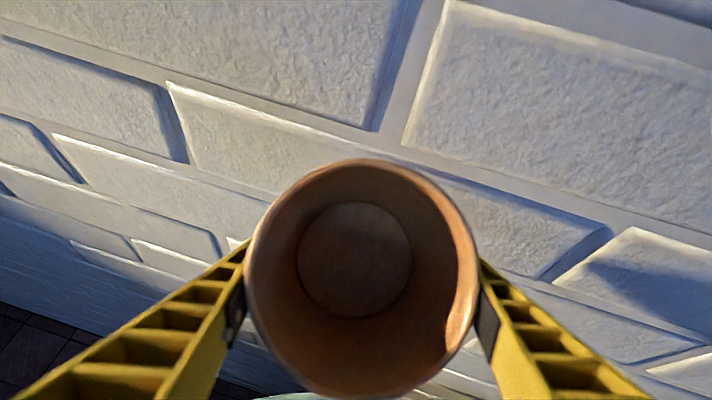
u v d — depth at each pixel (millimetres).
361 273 152
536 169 152
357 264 152
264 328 92
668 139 126
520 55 118
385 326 135
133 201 290
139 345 72
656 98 116
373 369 106
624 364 277
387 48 130
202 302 91
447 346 96
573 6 106
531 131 138
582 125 131
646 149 131
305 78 150
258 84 159
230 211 259
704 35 102
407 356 107
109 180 273
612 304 219
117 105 198
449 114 143
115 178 268
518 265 209
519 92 128
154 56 164
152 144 218
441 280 119
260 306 95
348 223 153
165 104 191
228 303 83
